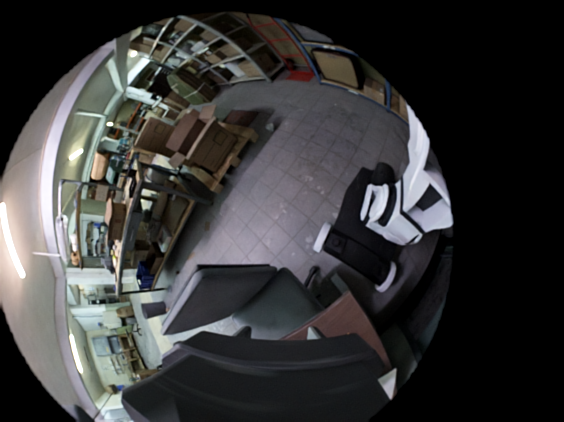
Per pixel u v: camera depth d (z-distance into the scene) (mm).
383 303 458
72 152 1716
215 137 1086
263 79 1101
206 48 1300
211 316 539
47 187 886
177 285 2039
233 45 429
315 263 871
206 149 1140
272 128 1060
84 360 1957
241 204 1339
